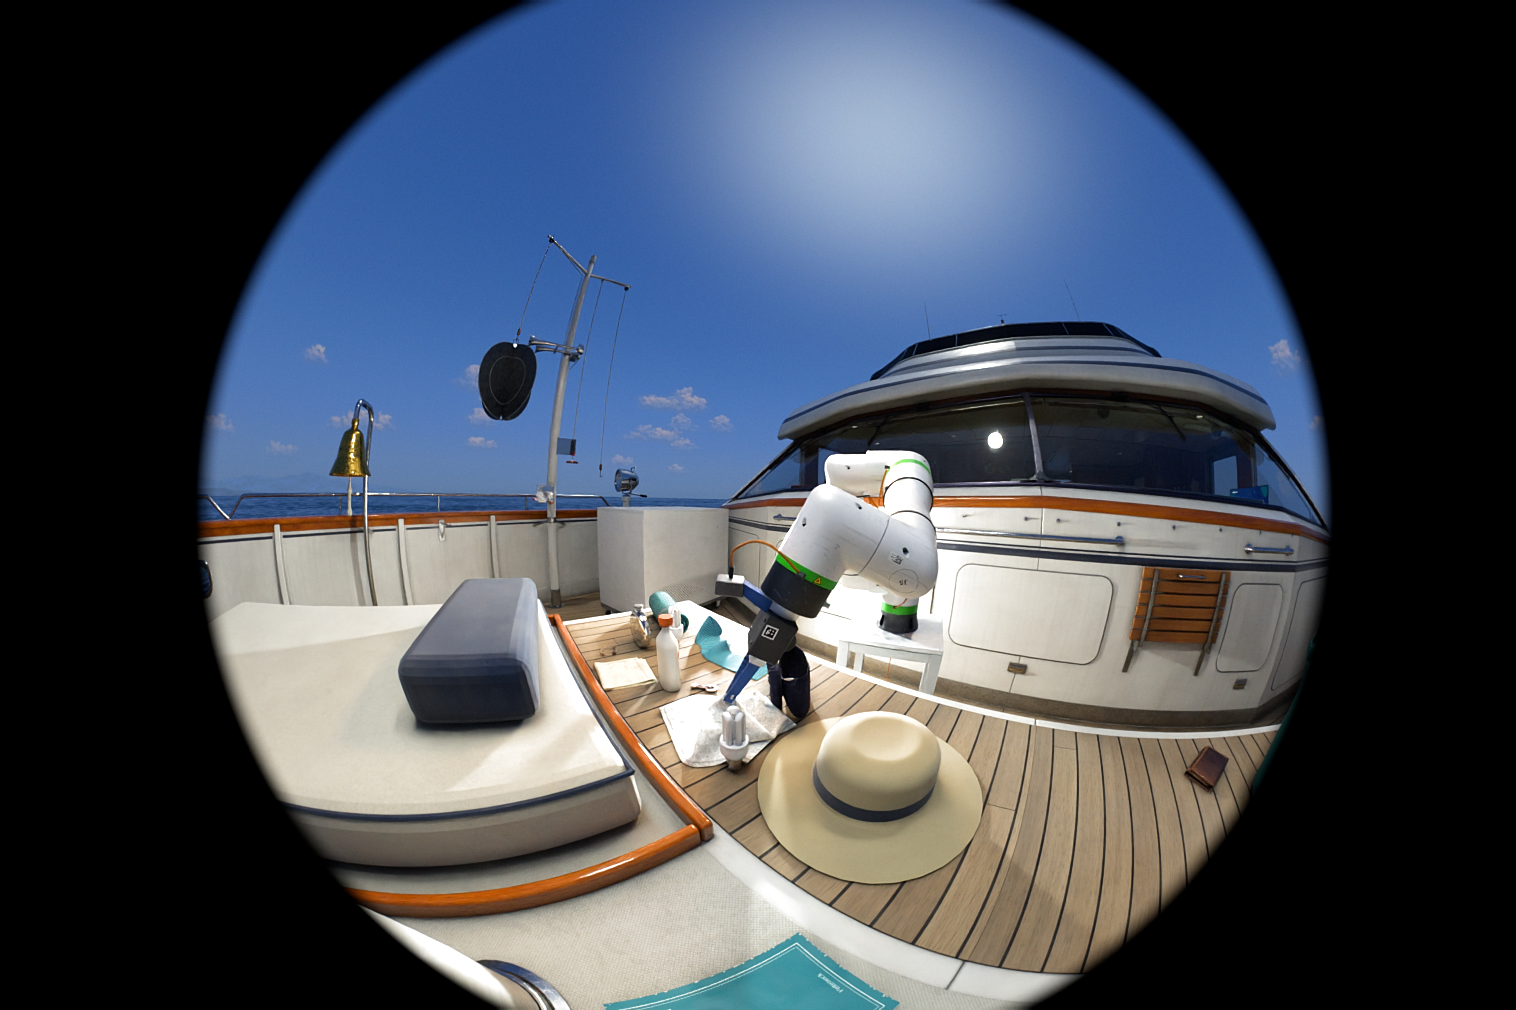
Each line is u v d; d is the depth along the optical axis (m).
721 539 2.770
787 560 0.423
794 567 0.424
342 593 0.720
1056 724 0.348
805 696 0.517
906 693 0.584
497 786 0.159
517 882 0.097
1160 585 0.587
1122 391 1.245
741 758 0.368
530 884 0.094
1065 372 1.459
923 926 0.089
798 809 0.290
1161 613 0.563
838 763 0.303
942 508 1.418
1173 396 0.882
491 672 0.250
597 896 0.123
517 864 0.121
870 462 0.792
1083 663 0.840
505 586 0.517
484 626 0.328
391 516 1.152
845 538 0.424
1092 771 0.196
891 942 0.081
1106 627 0.788
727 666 0.718
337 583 0.692
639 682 0.598
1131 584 0.720
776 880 0.186
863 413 2.983
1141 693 0.566
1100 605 0.824
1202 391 0.597
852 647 0.941
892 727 0.354
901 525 0.431
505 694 0.255
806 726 0.488
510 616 0.384
